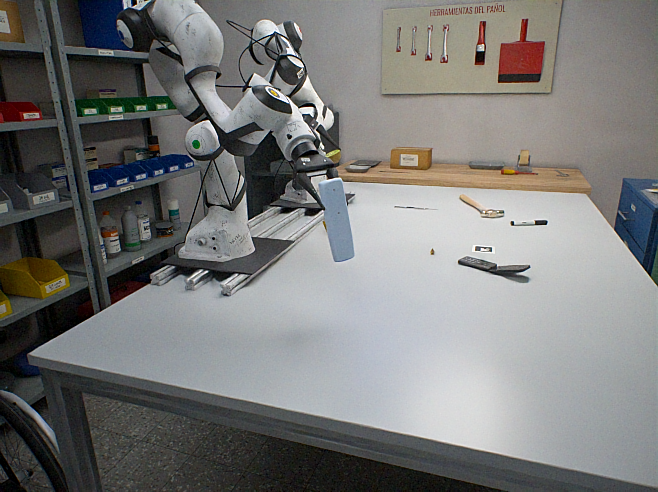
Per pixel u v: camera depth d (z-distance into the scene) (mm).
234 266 1318
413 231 1729
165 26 1121
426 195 2282
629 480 639
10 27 1914
